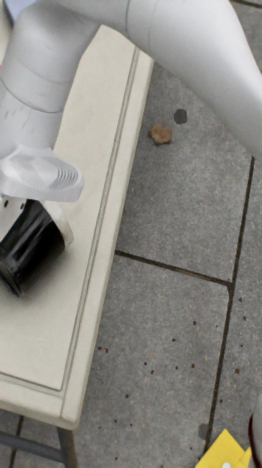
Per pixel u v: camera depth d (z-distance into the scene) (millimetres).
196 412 2102
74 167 948
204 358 2146
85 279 1401
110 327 2163
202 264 2223
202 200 2279
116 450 2067
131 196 2276
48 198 926
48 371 1347
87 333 1368
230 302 2195
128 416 2094
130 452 2067
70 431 1643
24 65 904
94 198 1441
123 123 1489
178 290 2199
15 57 908
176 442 2078
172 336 2161
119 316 2173
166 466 2059
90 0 844
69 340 1364
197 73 791
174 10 799
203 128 2346
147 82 1523
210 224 2258
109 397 2107
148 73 1523
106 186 1453
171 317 2176
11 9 1524
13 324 1369
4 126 926
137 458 2063
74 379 1344
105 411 2096
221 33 779
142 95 1507
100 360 2136
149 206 2269
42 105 919
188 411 2102
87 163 1461
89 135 1478
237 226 2259
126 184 1466
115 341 2152
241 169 2311
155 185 2288
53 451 1742
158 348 2150
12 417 2084
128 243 2235
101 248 1414
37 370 1347
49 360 1352
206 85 788
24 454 2056
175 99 2371
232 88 765
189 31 790
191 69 795
